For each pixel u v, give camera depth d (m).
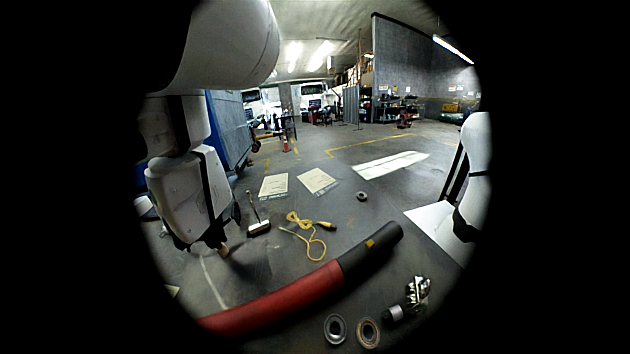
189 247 0.206
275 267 0.195
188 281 0.161
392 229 0.190
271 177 0.482
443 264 0.149
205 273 0.178
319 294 0.134
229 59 0.056
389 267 0.172
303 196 0.365
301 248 0.225
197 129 0.110
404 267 0.165
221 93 1.474
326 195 0.358
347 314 0.130
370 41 7.002
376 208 0.289
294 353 0.099
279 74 11.920
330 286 0.140
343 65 11.547
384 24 4.671
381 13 4.357
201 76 0.050
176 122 0.085
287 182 0.439
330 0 3.762
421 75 6.354
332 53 8.723
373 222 0.256
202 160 0.127
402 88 6.280
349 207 0.306
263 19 0.064
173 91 0.079
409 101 6.778
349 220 0.271
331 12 4.464
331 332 0.115
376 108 6.202
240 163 1.855
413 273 0.154
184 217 0.114
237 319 0.108
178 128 0.088
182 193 0.111
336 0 3.764
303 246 0.228
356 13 4.511
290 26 5.144
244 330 0.103
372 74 5.820
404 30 5.007
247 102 7.409
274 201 0.356
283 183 0.435
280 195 0.376
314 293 0.134
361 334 0.105
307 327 0.122
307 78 15.006
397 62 5.595
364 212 0.285
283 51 7.524
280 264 0.200
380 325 0.112
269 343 0.107
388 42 5.062
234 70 0.068
